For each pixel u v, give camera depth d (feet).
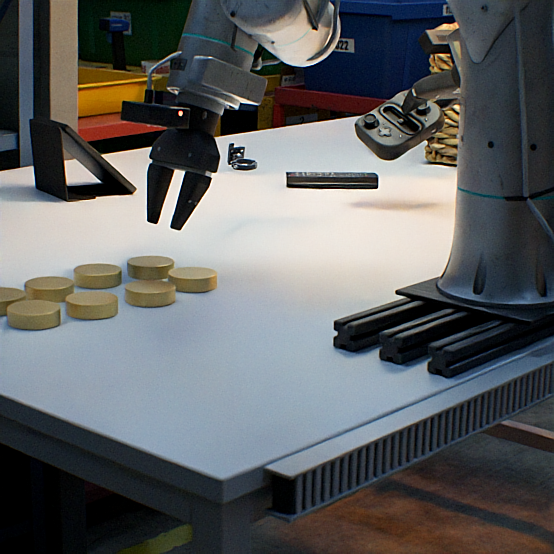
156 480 3.937
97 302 5.170
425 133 7.141
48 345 4.831
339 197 7.513
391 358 4.740
